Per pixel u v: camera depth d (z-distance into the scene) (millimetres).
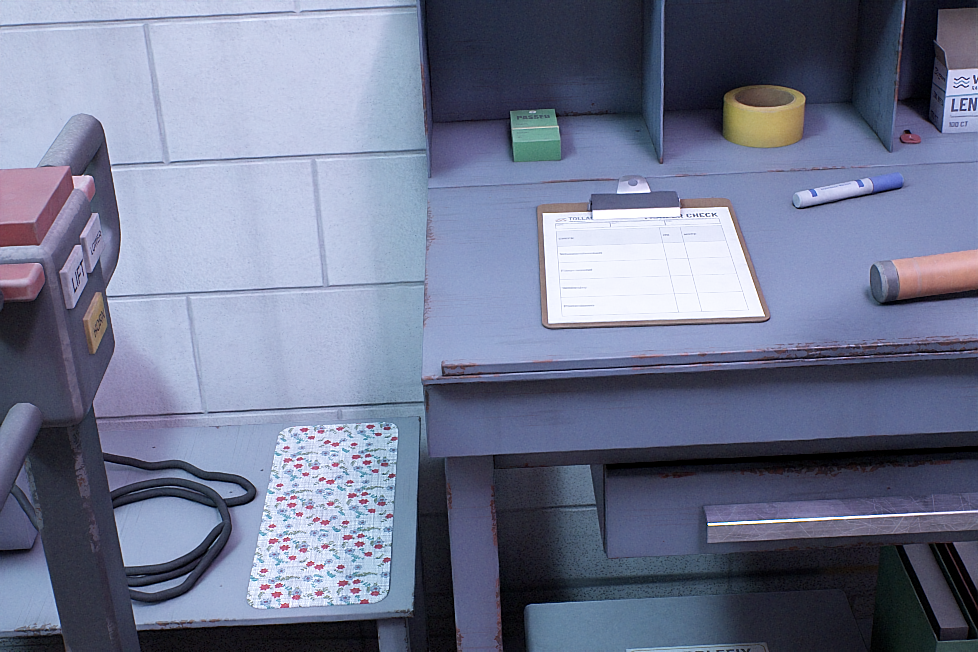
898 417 1454
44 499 1083
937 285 1474
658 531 1571
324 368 2211
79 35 1968
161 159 2052
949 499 1549
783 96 1941
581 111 2031
